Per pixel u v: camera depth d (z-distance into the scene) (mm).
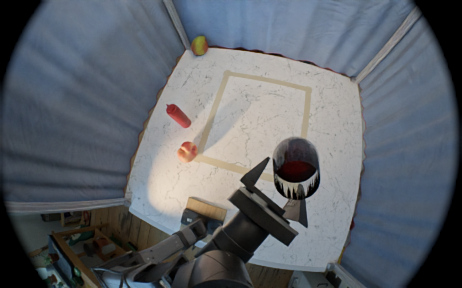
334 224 485
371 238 324
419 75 215
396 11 197
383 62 415
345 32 431
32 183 189
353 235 429
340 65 622
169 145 681
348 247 422
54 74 221
